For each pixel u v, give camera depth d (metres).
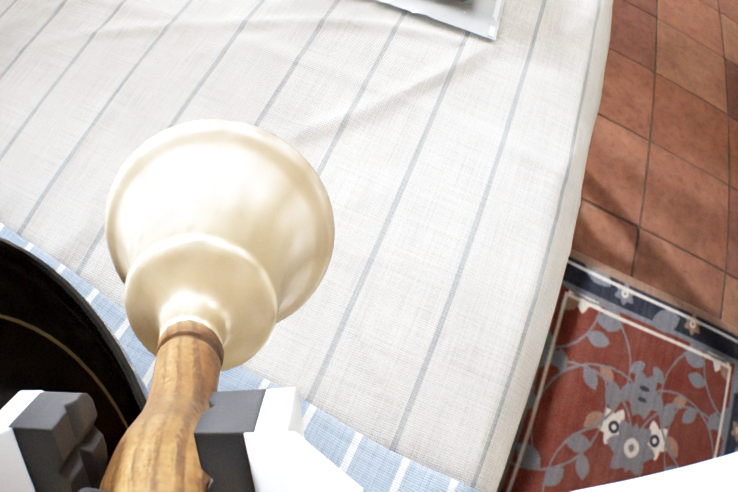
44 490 0.091
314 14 0.530
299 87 0.493
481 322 0.422
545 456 0.946
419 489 0.363
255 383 0.382
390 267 0.434
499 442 0.393
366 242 0.440
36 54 0.487
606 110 1.290
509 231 0.454
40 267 0.302
